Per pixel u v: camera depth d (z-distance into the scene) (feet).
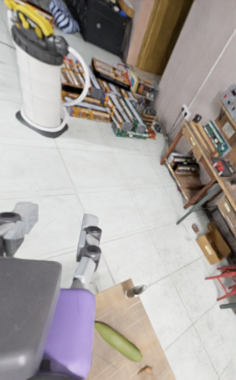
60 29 7.463
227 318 5.964
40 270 0.195
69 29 7.506
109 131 6.577
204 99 6.843
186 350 4.694
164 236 5.929
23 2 6.384
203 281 6.060
